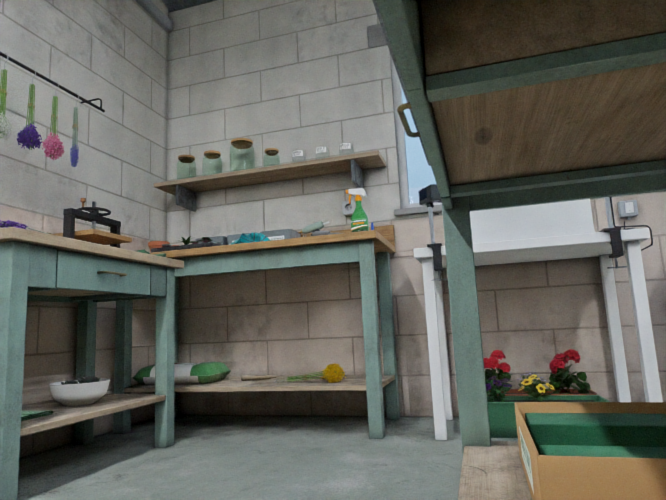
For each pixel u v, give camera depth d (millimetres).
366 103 2874
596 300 2387
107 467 1842
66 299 2273
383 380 2309
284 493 1459
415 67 488
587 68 502
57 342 2269
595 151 816
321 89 2972
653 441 772
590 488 557
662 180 1023
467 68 529
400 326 2643
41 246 1606
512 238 2499
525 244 2007
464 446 1036
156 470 1770
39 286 1585
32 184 2215
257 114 3077
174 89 3289
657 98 625
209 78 3219
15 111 2164
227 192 3064
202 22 3296
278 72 3074
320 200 2876
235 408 2854
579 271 2426
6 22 2160
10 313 1473
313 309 2798
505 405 2016
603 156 844
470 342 1061
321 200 2874
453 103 612
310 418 2651
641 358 1877
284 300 2857
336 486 1501
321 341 2759
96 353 2492
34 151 2241
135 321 2795
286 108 3023
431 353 2085
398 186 2751
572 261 2441
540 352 2428
